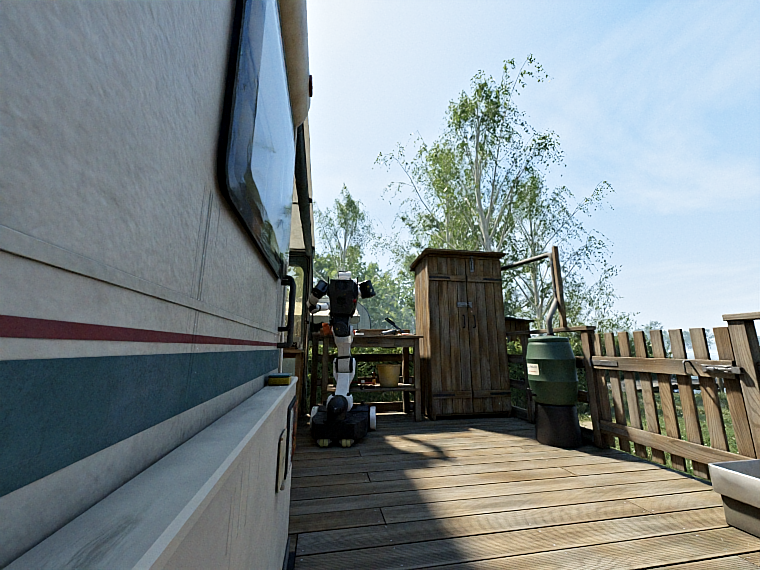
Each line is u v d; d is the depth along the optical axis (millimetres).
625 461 2108
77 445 220
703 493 1646
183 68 357
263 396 751
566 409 2456
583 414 5982
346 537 1265
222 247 517
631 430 2148
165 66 318
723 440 1676
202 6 401
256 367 825
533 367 2601
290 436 964
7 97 164
